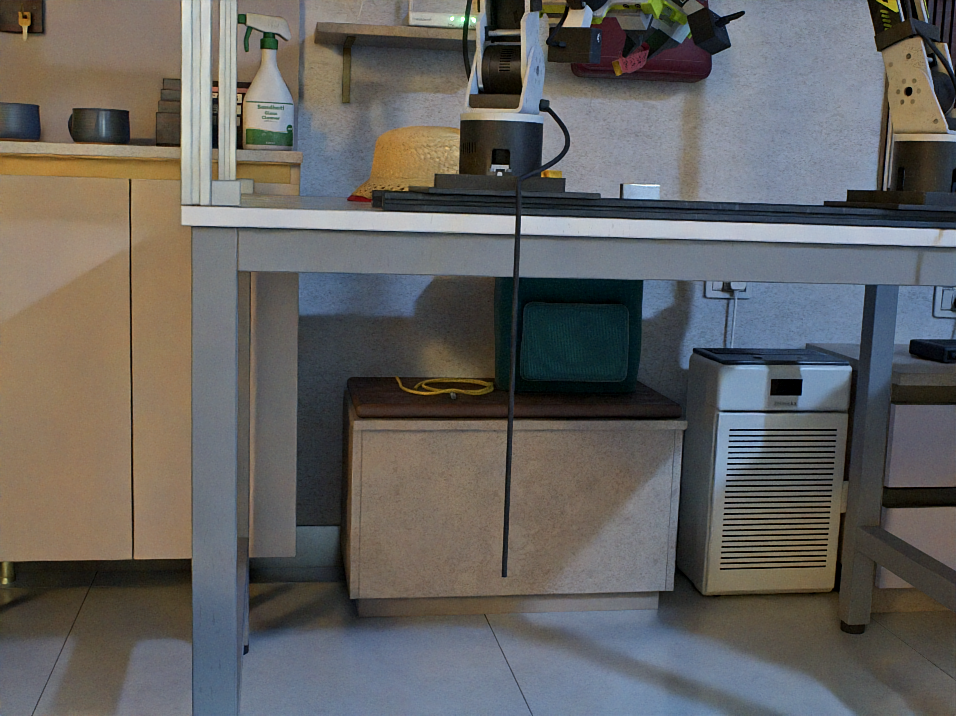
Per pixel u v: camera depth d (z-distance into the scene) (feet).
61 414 6.960
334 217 4.005
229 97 6.578
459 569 7.601
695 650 7.291
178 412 7.073
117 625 7.360
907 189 4.596
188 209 3.918
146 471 7.094
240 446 6.771
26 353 6.875
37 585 8.011
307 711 6.270
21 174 6.858
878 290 7.308
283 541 7.299
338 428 8.513
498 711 6.352
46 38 7.733
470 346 8.585
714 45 5.501
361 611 7.636
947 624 7.875
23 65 7.734
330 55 8.114
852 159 8.862
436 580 7.586
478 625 7.583
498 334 7.927
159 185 6.859
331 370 8.442
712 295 8.806
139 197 6.850
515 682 6.731
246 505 6.829
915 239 4.384
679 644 7.379
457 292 8.510
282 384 7.153
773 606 8.115
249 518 7.242
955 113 4.683
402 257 4.098
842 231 4.329
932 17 8.701
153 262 6.919
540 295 7.778
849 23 8.700
